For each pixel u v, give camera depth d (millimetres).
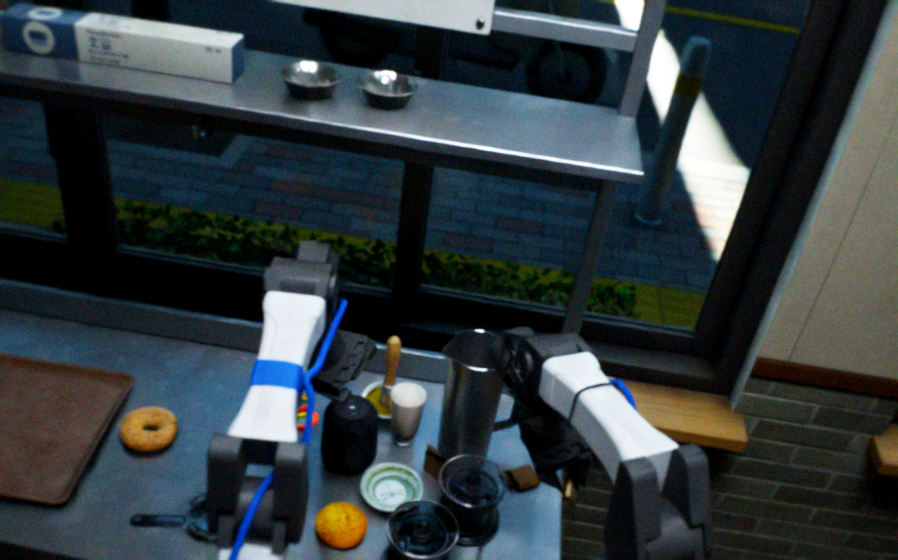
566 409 951
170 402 1419
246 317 1702
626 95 1161
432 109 1122
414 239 1580
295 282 937
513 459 1405
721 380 1656
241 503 831
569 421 947
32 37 1104
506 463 1396
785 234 1460
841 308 1479
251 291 1696
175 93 1068
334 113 1076
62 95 1277
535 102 1183
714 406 1650
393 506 1284
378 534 1251
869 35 1254
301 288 938
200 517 1236
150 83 1083
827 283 1454
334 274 964
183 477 1294
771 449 1683
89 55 1110
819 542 1821
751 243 1544
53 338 1511
